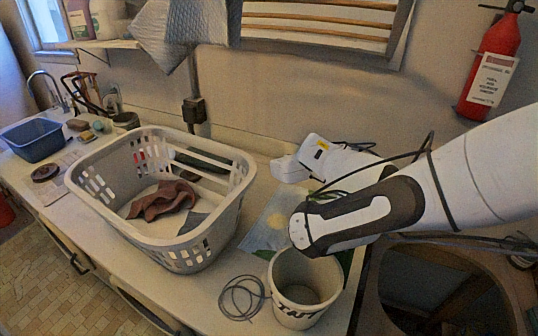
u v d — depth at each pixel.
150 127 0.833
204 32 0.442
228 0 0.414
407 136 0.791
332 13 0.681
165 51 0.470
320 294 0.553
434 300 1.136
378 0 0.608
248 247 0.701
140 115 1.344
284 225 0.771
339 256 0.674
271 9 0.750
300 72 0.844
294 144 0.997
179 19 0.414
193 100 1.075
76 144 1.159
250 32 0.770
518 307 0.615
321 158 0.478
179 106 1.190
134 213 0.782
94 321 1.252
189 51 0.498
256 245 0.707
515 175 0.175
